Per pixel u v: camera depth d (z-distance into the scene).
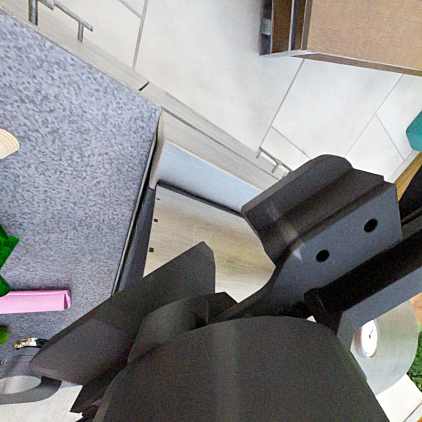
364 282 0.053
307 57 0.811
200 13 0.728
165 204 0.202
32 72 0.167
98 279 0.314
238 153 0.526
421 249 0.051
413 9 0.618
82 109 0.191
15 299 0.262
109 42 0.690
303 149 1.231
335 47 0.603
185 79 0.824
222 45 0.803
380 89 1.176
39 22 0.346
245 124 1.017
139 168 0.240
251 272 0.229
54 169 0.211
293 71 0.952
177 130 0.274
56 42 0.167
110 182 0.238
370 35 0.618
